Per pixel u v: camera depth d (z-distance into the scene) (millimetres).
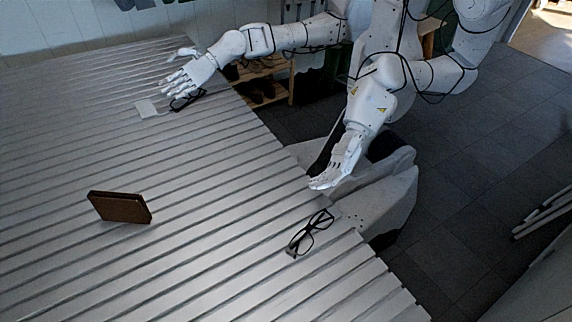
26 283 596
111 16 1600
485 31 718
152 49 1234
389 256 1509
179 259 634
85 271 608
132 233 670
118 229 674
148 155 840
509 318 849
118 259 637
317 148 1464
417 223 1650
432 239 1586
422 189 1815
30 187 740
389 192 1300
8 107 943
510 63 2975
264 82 2315
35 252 628
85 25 1561
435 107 2398
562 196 1679
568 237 1341
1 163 792
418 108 2377
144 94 1022
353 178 1256
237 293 594
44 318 544
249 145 878
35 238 649
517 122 2318
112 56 1182
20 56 1490
